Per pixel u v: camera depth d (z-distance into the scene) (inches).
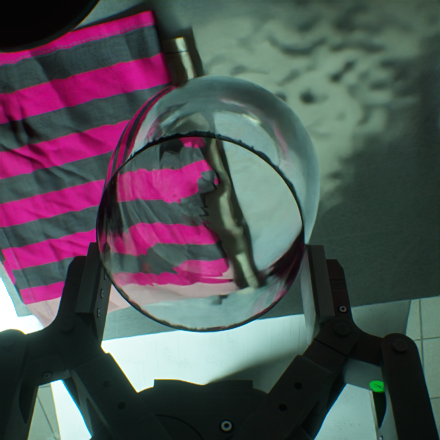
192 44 15.41
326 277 9.50
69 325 8.66
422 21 15.03
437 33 15.16
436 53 15.38
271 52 15.45
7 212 17.00
